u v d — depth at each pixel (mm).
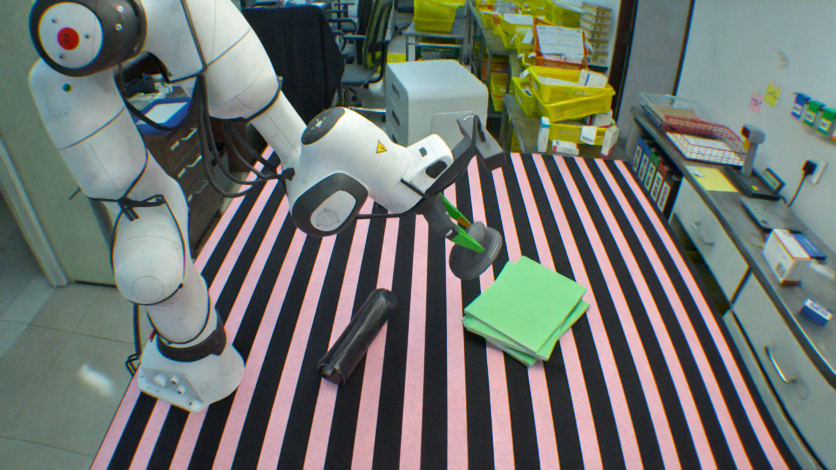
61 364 1760
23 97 1542
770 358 892
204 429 732
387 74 2353
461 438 741
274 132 663
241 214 1262
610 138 1708
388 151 630
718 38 1655
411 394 814
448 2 3360
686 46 1953
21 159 1732
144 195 604
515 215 1273
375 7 3038
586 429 745
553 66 2446
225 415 759
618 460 689
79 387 1675
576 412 775
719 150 1567
